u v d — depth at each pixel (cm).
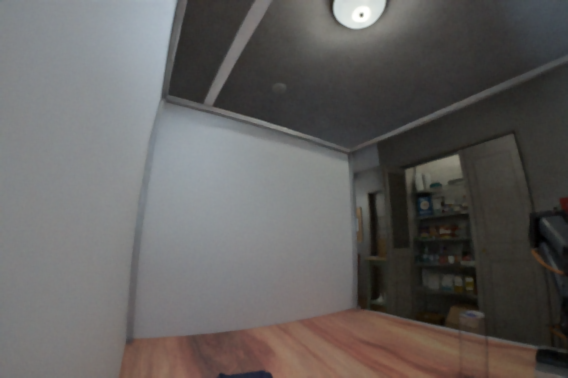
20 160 6.5
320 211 106.5
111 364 30.4
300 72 191.7
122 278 42.3
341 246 108.6
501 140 179.3
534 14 107.9
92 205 16.8
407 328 72.7
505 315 153.9
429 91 200.5
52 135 8.5
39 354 8.3
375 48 158.6
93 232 17.9
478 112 200.1
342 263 106.6
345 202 116.5
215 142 87.3
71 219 12.4
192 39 155.4
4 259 6.0
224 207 83.5
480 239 185.3
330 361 53.4
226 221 82.7
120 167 27.2
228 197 85.2
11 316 6.3
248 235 85.8
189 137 82.3
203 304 71.5
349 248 111.1
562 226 43.0
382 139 106.2
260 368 49.8
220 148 87.9
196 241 75.6
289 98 230.3
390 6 123.3
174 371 44.9
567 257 34.6
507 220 167.6
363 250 417.8
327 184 112.6
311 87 211.3
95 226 18.4
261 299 82.3
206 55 172.2
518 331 142.7
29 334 7.6
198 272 73.4
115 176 24.9
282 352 59.0
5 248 6.1
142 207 67.3
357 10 117.1
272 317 82.7
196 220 77.2
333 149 120.7
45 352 9.0
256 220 88.9
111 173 22.4
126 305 53.9
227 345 61.9
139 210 66.6
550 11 103.1
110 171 21.8
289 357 56.0
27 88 6.1
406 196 268.8
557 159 139.5
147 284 64.4
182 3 43.4
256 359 54.4
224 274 77.7
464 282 235.0
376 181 417.4
